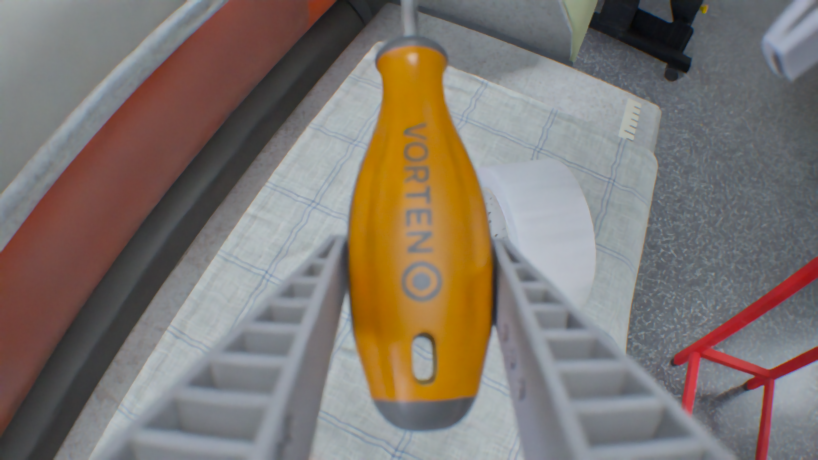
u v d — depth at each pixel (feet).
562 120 1.590
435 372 0.358
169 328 1.197
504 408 1.149
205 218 1.488
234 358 0.240
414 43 0.410
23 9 0.681
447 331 0.341
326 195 1.407
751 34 6.952
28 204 0.673
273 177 1.428
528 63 1.717
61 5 0.717
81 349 1.199
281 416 0.202
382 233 0.355
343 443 1.094
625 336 1.347
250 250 1.314
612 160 1.523
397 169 0.368
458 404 0.347
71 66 0.713
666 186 5.237
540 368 0.242
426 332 0.346
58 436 1.130
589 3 1.833
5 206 0.632
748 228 5.041
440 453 1.093
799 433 3.914
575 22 1.716
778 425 3.960
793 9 0.190
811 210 5.244
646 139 1.582
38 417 1.094
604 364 0.240
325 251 0.381
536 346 0.256
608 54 6.239
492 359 1.206
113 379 1.124
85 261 1.025
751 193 5.288
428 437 1.110
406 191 0.360
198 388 0.227
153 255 1.362
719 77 6.264
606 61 6.164
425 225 0.352
